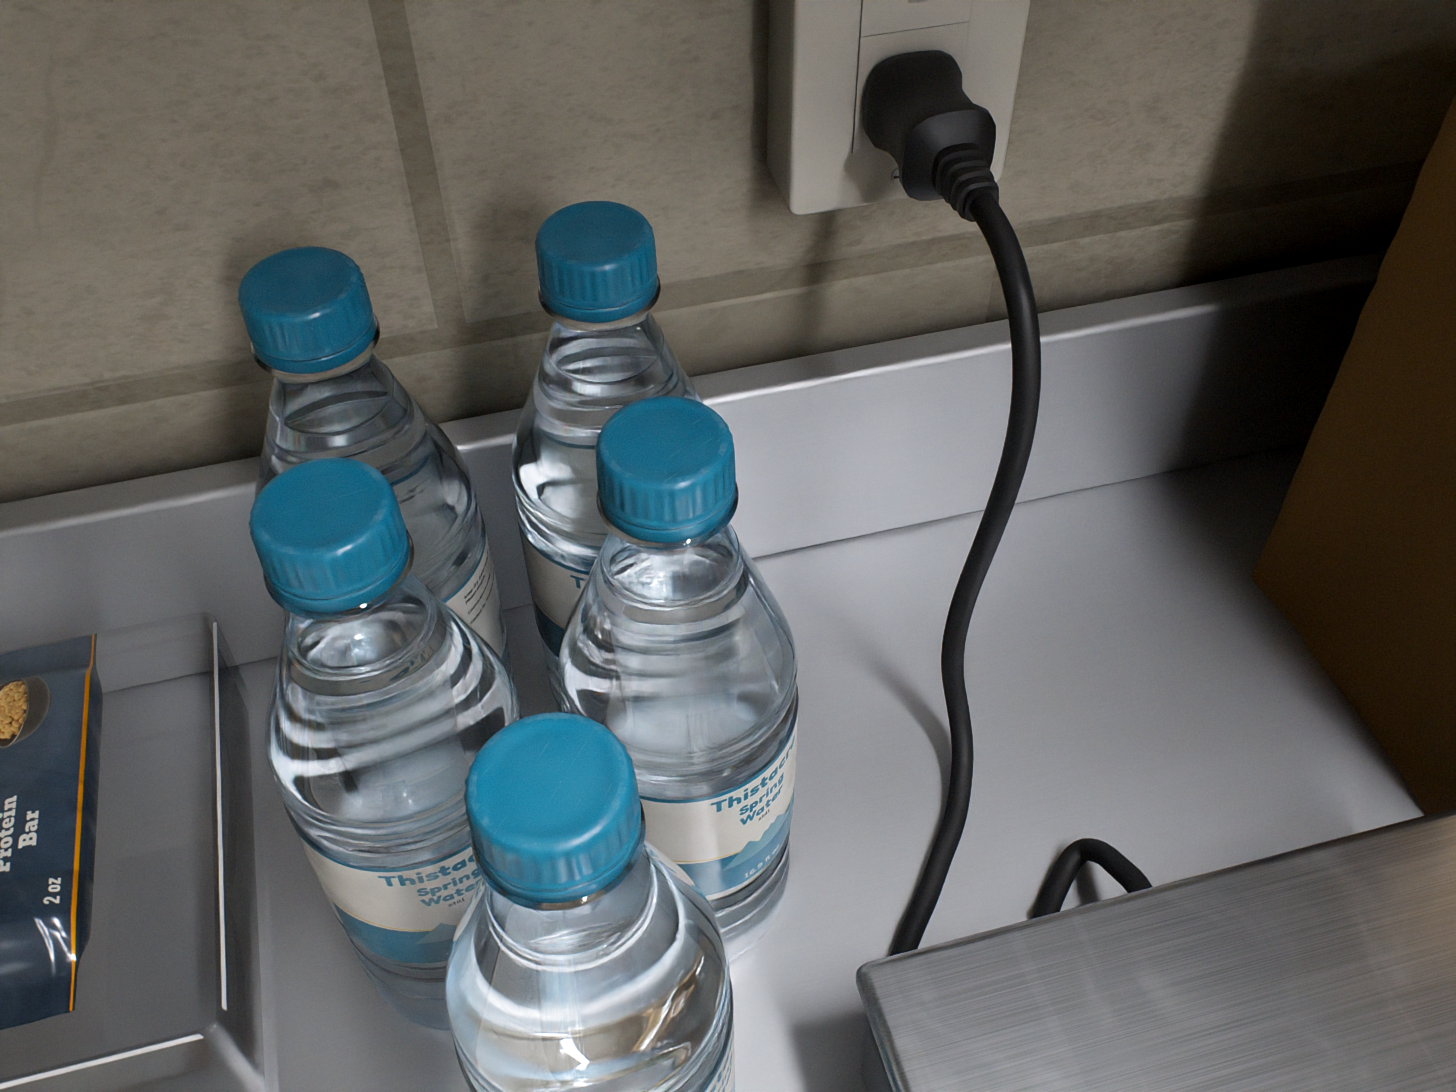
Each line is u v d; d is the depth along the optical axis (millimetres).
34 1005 360
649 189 448
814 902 455
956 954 375
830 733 500
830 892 458
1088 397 537
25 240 405
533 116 419
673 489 298
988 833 472
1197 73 473
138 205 406
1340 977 370
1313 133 506
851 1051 422
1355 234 551
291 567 287
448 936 377
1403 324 437
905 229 488
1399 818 475
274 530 290
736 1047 423
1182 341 527
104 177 397
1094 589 544
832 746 496
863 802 480
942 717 504
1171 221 519
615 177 442
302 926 451
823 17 388
